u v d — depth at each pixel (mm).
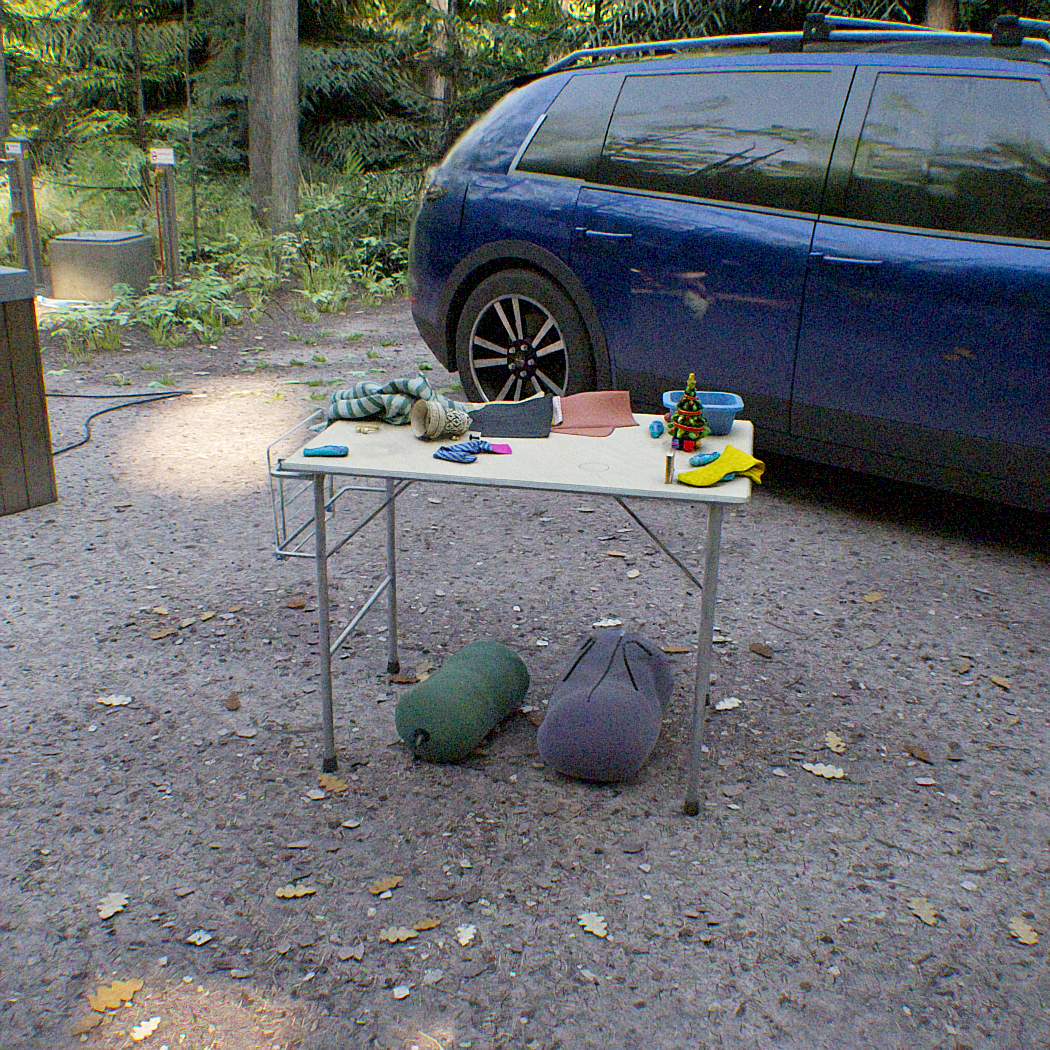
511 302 4854
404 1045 1848
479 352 5028
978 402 3648
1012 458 3630
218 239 10586
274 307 8101
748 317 4095
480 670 2734
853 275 3818
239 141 12187
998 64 3620
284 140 9296
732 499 2191
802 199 3955
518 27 8934
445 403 2607
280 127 9261
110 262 8066
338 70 13268
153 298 7171
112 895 2176
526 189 4653
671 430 2462
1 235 10388
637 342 4424
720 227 4119
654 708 2623
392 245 9127
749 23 8216
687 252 4202
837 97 3899
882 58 3831
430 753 2615
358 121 13812
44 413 4134
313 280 8696
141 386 5891
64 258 8118
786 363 4045
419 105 9599
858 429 3938
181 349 6743
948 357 3671
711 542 2264
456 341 5062
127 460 4722
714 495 2201
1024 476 3629
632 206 4343
